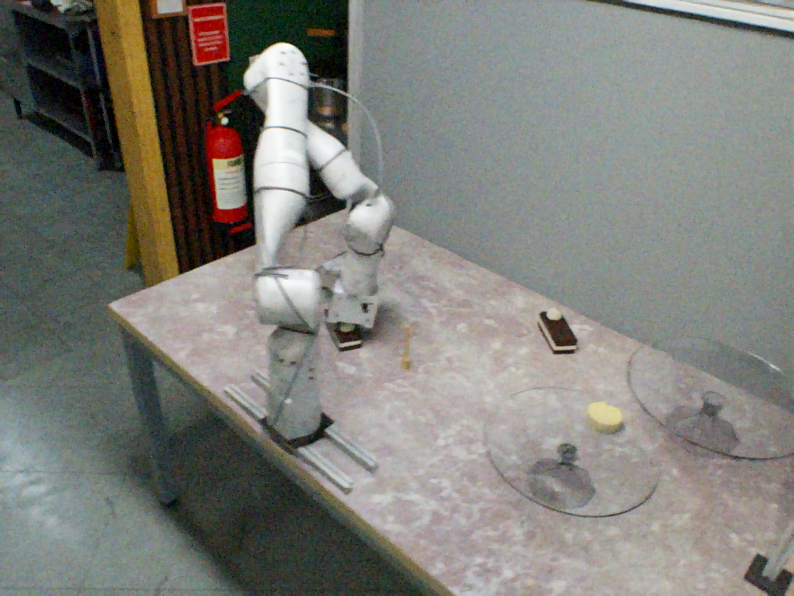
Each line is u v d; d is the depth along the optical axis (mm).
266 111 1218
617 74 1366
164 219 2515
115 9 2078
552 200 1593
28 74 4180
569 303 1676
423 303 1666
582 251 1590
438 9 1606
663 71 1300
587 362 1500
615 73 1368
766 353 1375
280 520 1955
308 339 1099
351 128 1947
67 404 2310
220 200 2490
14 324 2676
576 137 1485
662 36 1276
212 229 2709
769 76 1177
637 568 1056
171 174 2446
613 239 1520
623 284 1547
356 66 1834
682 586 1033
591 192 1513
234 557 1843
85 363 2499
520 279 1756
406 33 1702
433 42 1654
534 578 1032
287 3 2526
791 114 1176
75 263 3092
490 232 1765
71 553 1822
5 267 3030
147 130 2311
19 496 1971
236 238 2824
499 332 1579
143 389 1707
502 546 1078
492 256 1793
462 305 1668
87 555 1820
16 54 4170
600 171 1477
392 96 1819
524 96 1536
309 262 1804
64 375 2435
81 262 3103
